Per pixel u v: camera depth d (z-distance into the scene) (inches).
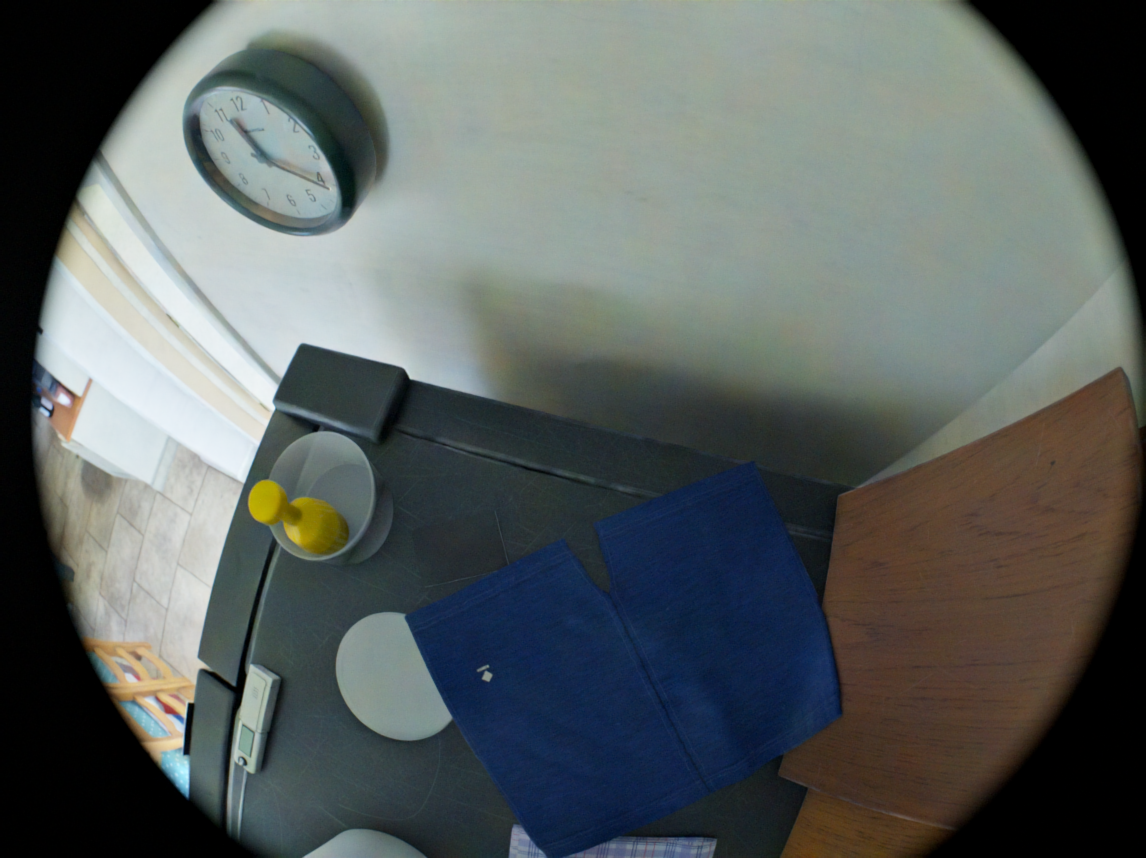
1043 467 7.93
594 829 11.81
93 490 83.92
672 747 13.23
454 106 12.25
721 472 17.00
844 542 15.12
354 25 9.54
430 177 15.20
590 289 18.99
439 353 27.37
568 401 28.67
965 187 9.53
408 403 18.16
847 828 9.29
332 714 13.37
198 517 83.81
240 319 30.62
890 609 11.70
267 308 27.72
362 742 13.04
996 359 14.65
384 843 10.69
